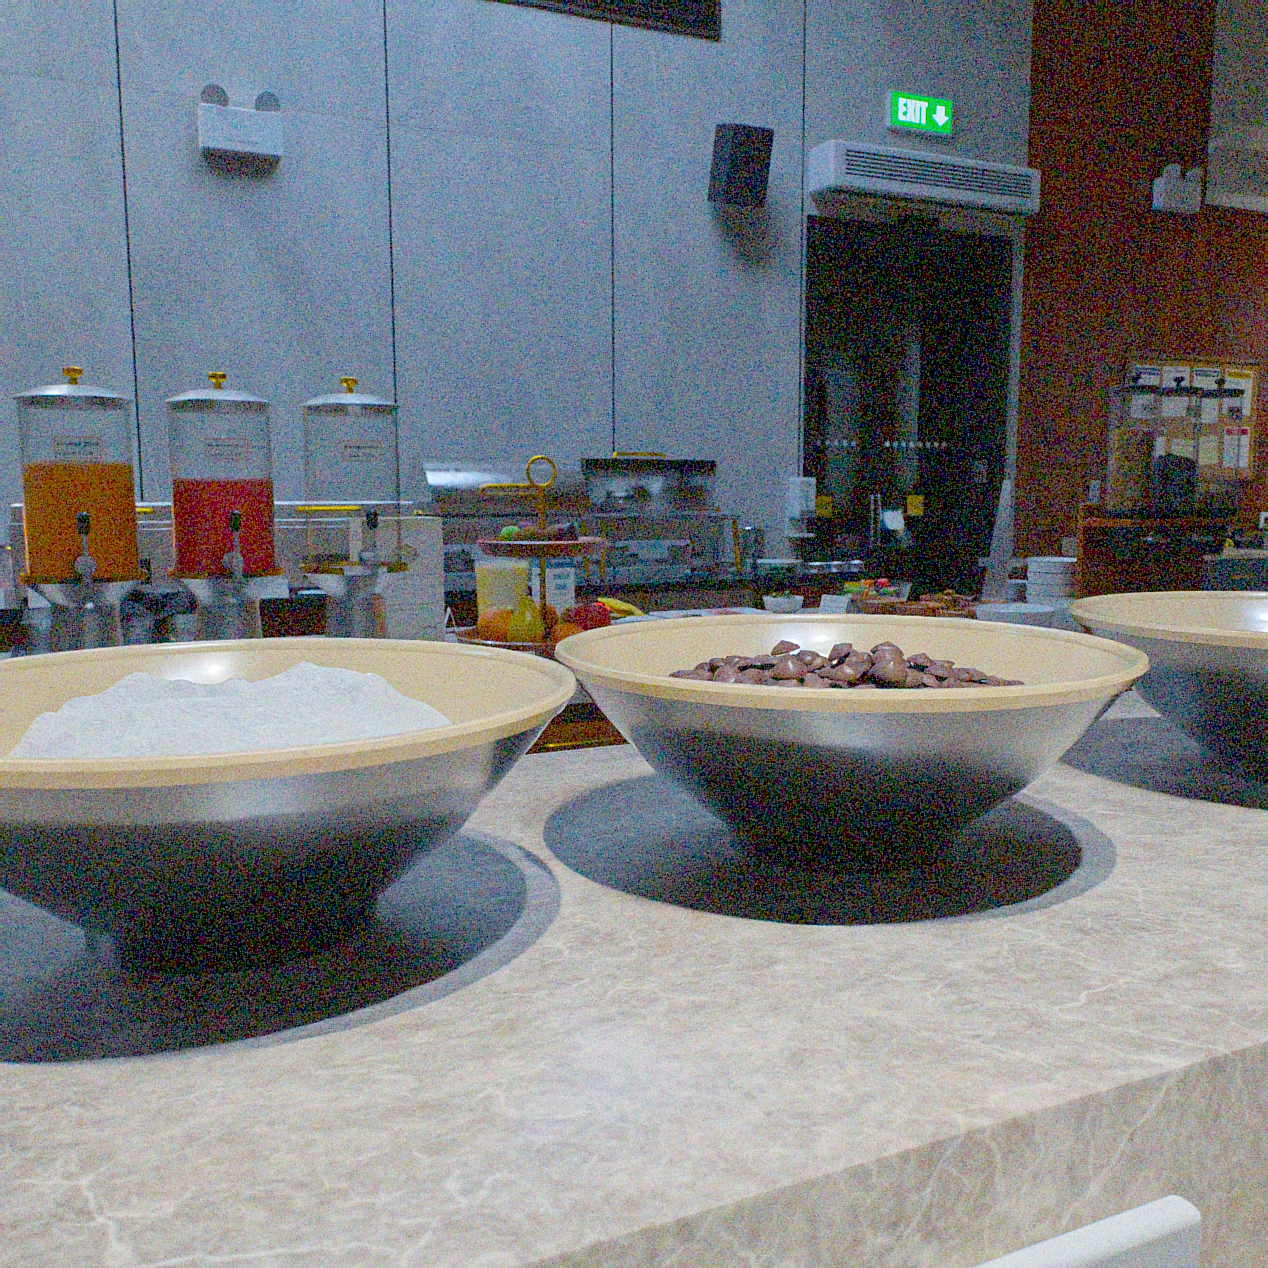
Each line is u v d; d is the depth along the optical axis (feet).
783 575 15.180
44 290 13.325
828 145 16.860
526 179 15.572
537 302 15.826
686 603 14.640
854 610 10.969
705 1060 0.899
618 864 1.367
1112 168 19.933
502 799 1.654
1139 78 19.967
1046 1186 0.839
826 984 1.035
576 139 15.805
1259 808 1.596
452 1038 0.936
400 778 0.940
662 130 16.321
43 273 13.302
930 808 1.234
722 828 1.510
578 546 7.208
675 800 1.646
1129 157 20.068
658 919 1.192
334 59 14.377
